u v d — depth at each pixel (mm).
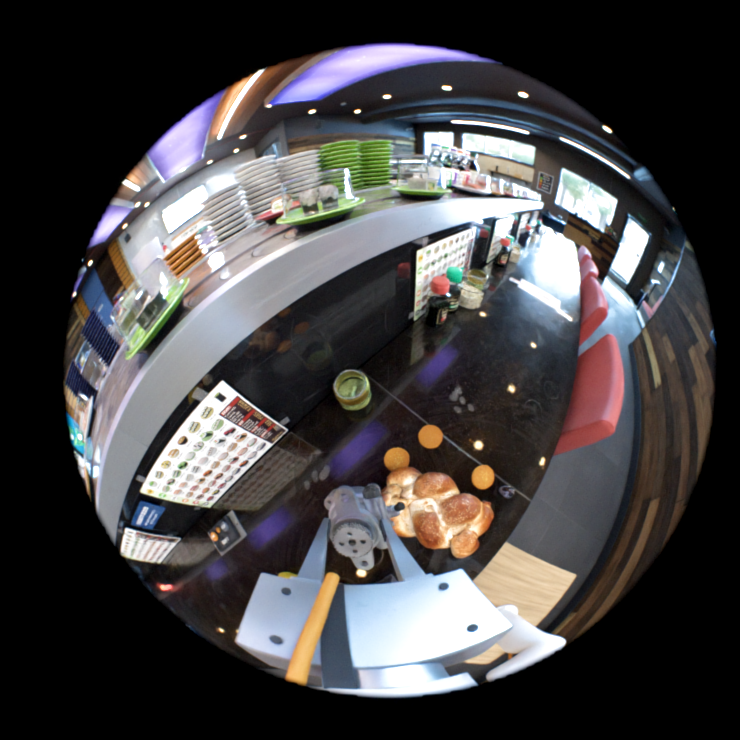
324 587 60
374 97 1106
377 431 407
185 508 219
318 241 216
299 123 1527
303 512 312
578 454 906
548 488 835
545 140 1316
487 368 480
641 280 1771
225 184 2492
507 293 663
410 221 306
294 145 1973
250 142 1694
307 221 219
